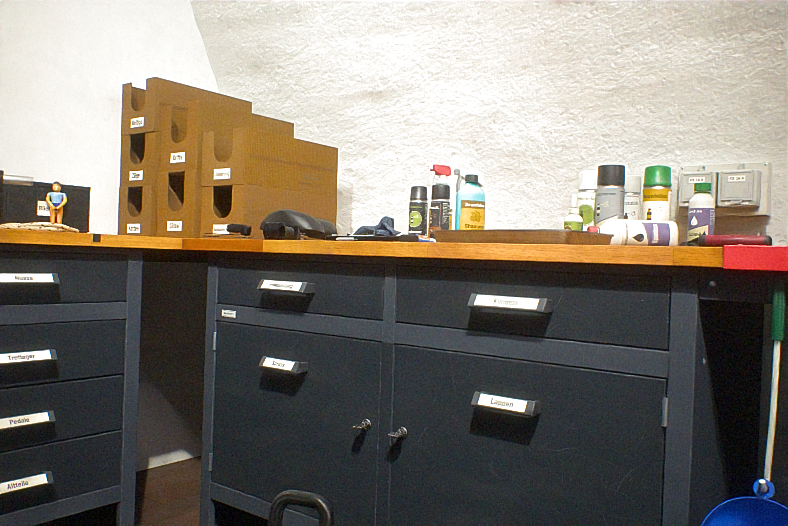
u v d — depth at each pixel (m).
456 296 1.310
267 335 1.627
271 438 1.614
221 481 1.721
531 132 1.981
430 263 1.346
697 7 1.631
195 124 2.100
